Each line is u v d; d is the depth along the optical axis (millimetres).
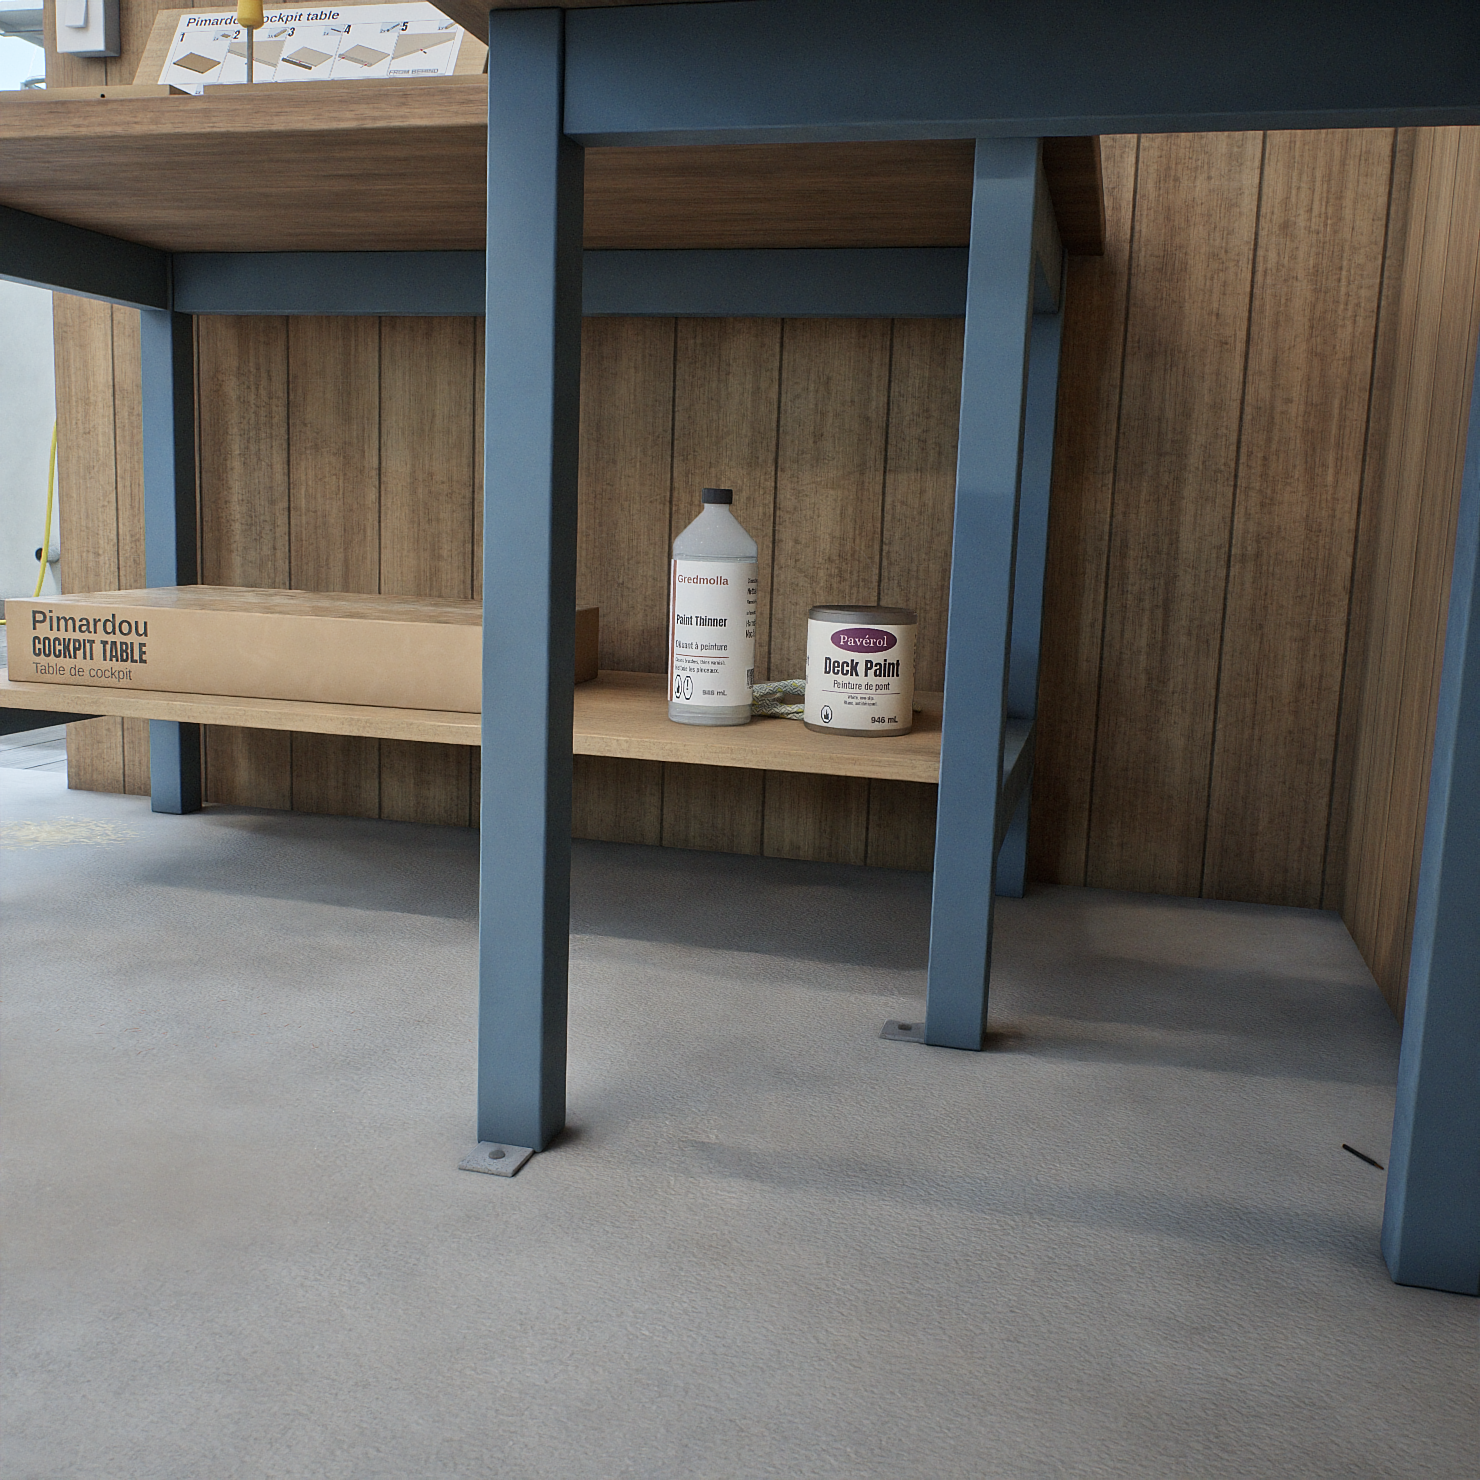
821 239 1694
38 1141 1031
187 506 2033
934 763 1310
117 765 2192
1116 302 1752
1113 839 1838
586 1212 957
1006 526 1203
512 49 937
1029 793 1768
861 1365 797
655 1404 756
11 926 1525
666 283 1800
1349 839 1736
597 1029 1290
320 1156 1024
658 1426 738
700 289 1790
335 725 1456
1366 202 1671
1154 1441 741
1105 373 1766
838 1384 779
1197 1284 895
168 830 1975
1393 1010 1411
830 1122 1112
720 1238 930
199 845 1899
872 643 1420
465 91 1233
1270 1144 1102
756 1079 1190
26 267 1715
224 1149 1029
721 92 913
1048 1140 1094
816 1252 917
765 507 1893
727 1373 785
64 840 1899
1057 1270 906
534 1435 727
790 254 1757
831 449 1861
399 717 1452
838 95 896
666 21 916
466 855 1899
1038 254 1315
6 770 2342
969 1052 1268
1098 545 1795
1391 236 1669
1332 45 824
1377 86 822
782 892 1774
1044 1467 717
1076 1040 1307
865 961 1514
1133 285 1745
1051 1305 865
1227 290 1720
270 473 2064
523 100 940
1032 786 1803
